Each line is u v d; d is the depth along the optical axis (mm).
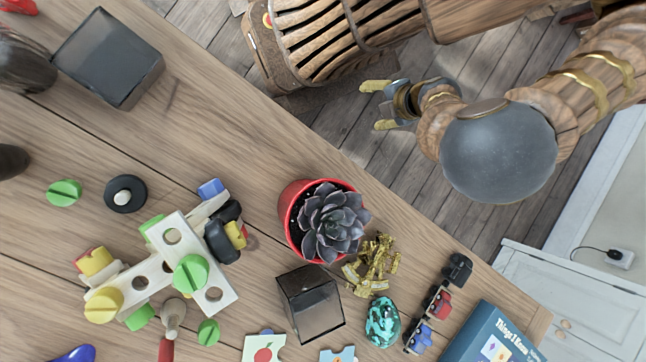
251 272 524
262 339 537
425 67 1482
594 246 1737
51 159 413
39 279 424
